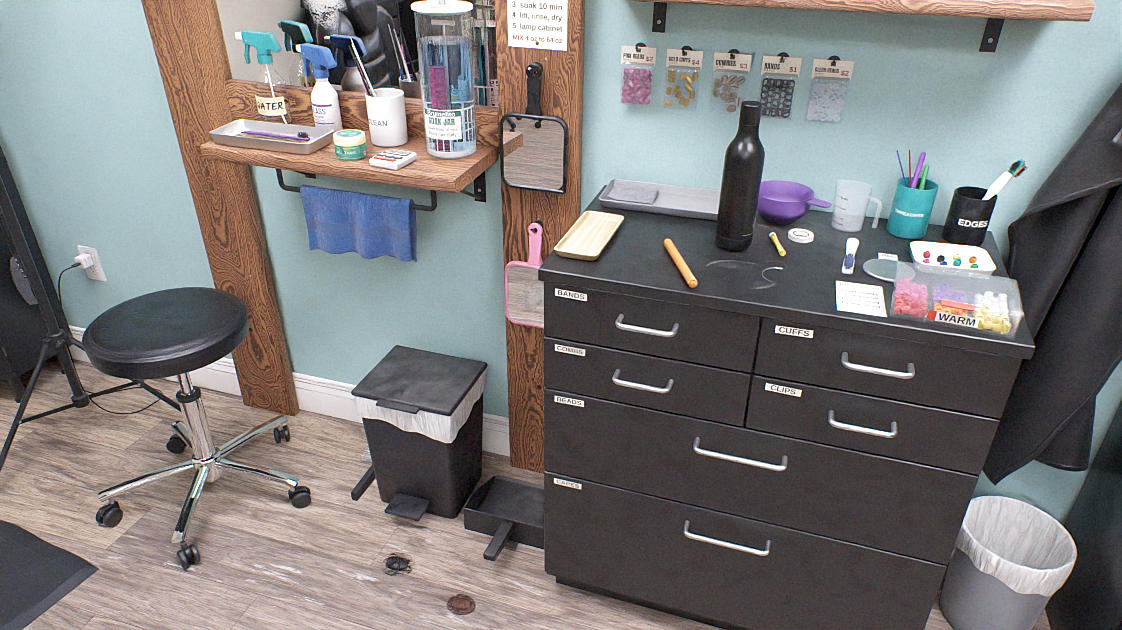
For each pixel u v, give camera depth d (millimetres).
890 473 1356
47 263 2499
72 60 2073
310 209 1742
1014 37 1386
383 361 2009
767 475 1441
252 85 1880
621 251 1438
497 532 1904
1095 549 1621
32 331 2436
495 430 2229
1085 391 1506
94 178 2255
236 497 2108
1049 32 1367
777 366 1324
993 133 1468
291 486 2025
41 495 2113
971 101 1454
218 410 2439
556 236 1813
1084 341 1463
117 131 2143
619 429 1500
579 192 1754
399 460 1979
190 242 2260
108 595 1830
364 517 2046
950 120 1480
